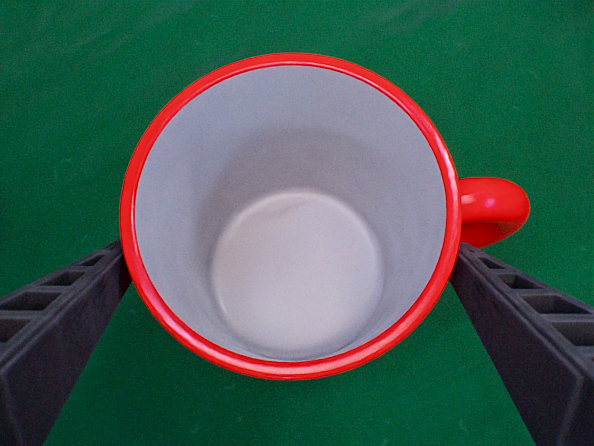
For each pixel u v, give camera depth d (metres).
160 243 0.130
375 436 0.183
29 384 0.073
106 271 0.104
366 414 0.186
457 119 0.220
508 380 0.088
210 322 0.152
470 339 0.192
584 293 0.197
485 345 0.099
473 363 0.190
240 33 0.235
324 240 0.201
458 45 0.231
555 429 0.072
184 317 0.112
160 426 0.186
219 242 0.201
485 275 0.102
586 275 0.199
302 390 0.188
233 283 0.197
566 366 0.069
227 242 0.201
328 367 0.100
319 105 0.138
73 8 0.241
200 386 0.190
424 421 0.184
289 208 0.205
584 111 0.220
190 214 0.159
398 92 0.118
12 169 0.217
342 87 0.126
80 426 0.186
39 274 0.204
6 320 0.081
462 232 0.164
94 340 0.098
